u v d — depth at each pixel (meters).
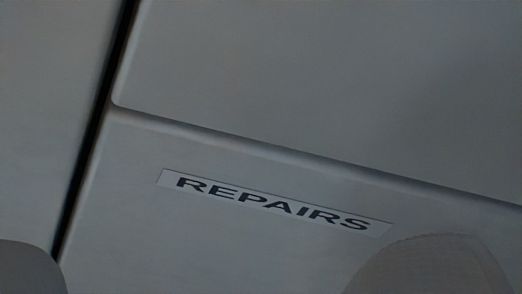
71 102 0.442
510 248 0.493
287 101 0.409
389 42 0.361
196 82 0.409
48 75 0.425
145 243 0.571
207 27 0.373
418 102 0.392
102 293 0.661
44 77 0.427
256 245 0.545
